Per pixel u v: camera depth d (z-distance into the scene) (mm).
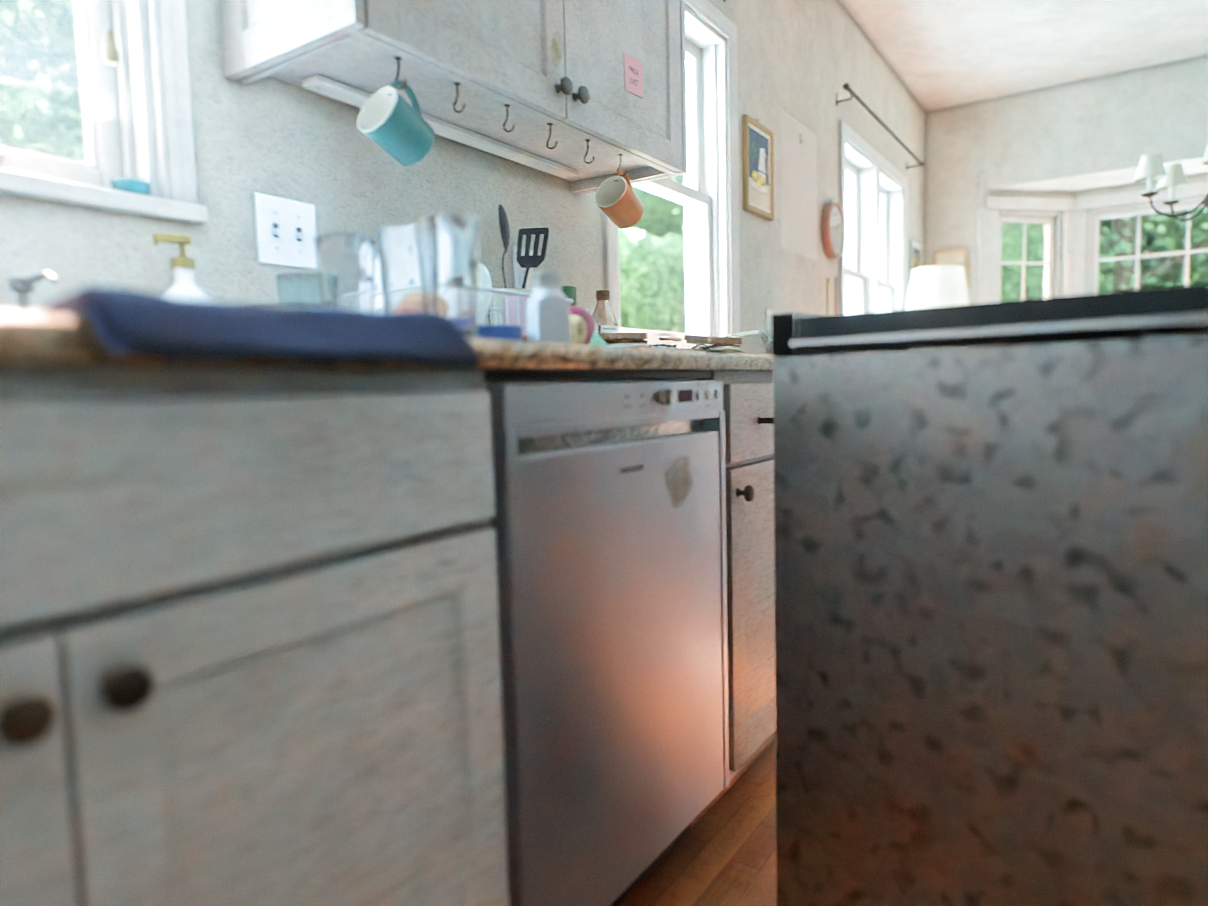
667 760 1255
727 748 1442
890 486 1043
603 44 1612
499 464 917
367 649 759
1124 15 4124
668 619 1246
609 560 1098
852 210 4539
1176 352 824
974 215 5422
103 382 570
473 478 867
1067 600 910
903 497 1032
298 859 701
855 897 1123
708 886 1341
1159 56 4669
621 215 1806
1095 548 887
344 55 1256
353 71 1319
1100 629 890
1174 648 844
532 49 1423
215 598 623
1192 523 825
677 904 1296
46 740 527
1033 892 959
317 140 1419
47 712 501
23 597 514
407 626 801
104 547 554
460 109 1510
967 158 5418
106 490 554
